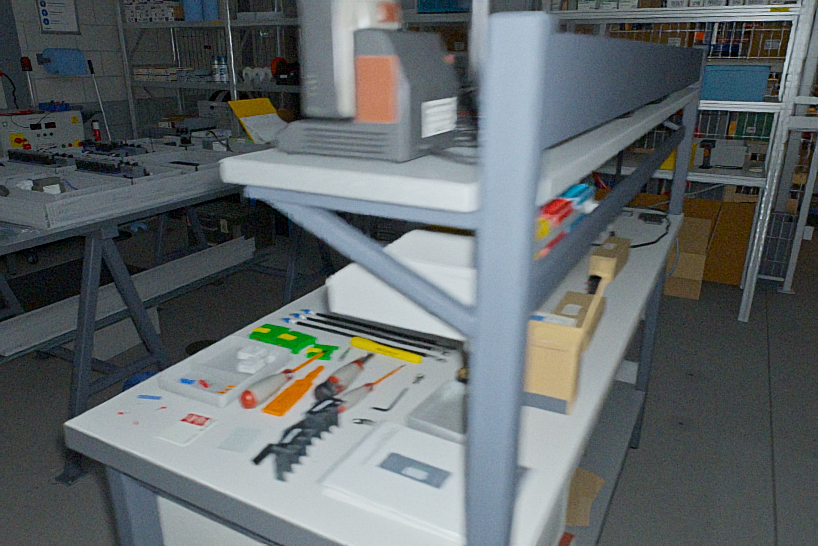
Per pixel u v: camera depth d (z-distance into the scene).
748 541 1.859
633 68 0.800
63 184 2.174
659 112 1.061
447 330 0.600
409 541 0.656
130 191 2.107
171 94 5.737
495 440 0.531
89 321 2.065
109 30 5.087
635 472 2.164
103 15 5.019
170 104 5.744
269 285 3.886
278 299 3.666
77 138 4.361
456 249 0.685
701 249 3.872
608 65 0.660
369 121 0.538
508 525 0.568
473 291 0.555
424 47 0.571
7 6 4.367
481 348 0.511
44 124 4.139
